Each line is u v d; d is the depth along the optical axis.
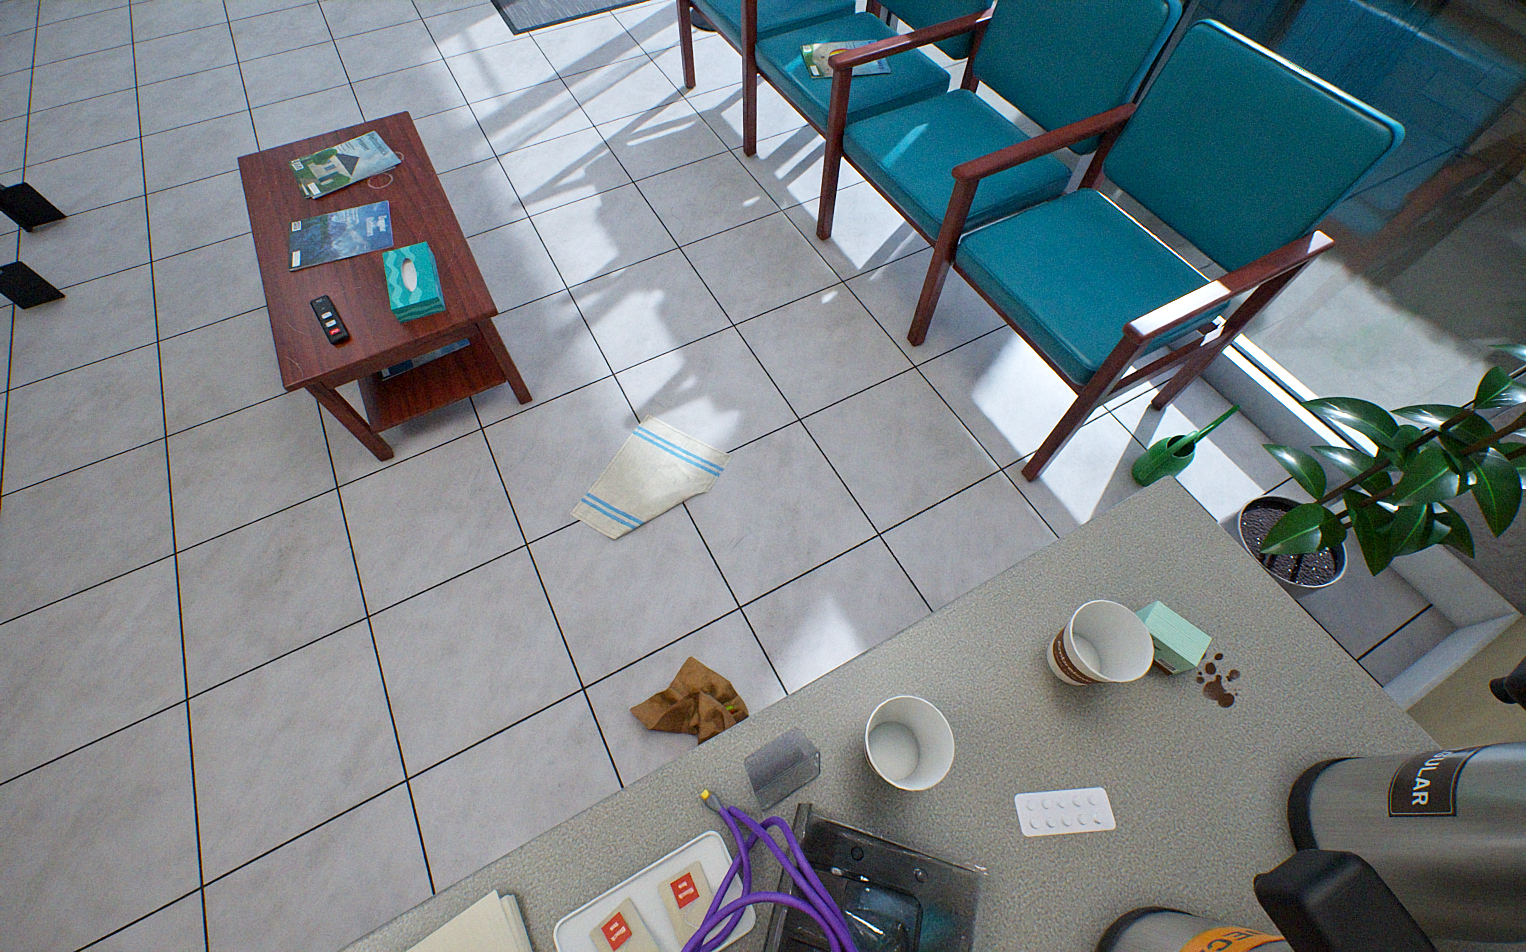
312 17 3.216
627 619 1.644
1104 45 1.641
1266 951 0.424
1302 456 1.446
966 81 2.092
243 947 1.299
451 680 1.566
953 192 1.607
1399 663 1.576
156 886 1.352
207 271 2.293
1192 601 0.741
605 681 1.565
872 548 1.741
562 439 1.922
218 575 1.706
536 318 2.169
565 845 0.620
